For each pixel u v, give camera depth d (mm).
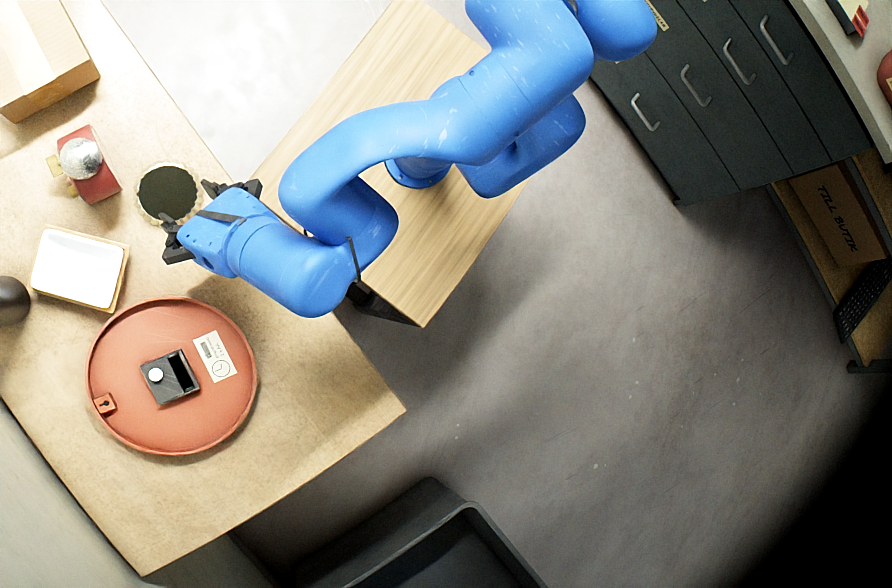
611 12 647
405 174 1162
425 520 1223
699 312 1528
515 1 622
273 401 895
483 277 1651
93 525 856
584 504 1374
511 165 847
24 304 929
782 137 1119
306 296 656
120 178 1025
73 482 866
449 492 1293
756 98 1160
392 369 1591
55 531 745
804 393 1352
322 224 670
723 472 1320
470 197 1149
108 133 1050
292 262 673
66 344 943
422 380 1572
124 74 1080
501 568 1335
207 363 907
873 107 838
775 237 1563
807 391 1351
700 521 1271
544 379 1532
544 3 616
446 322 1620
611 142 1738
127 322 935
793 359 1406
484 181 877
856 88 859
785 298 1487
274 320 938
